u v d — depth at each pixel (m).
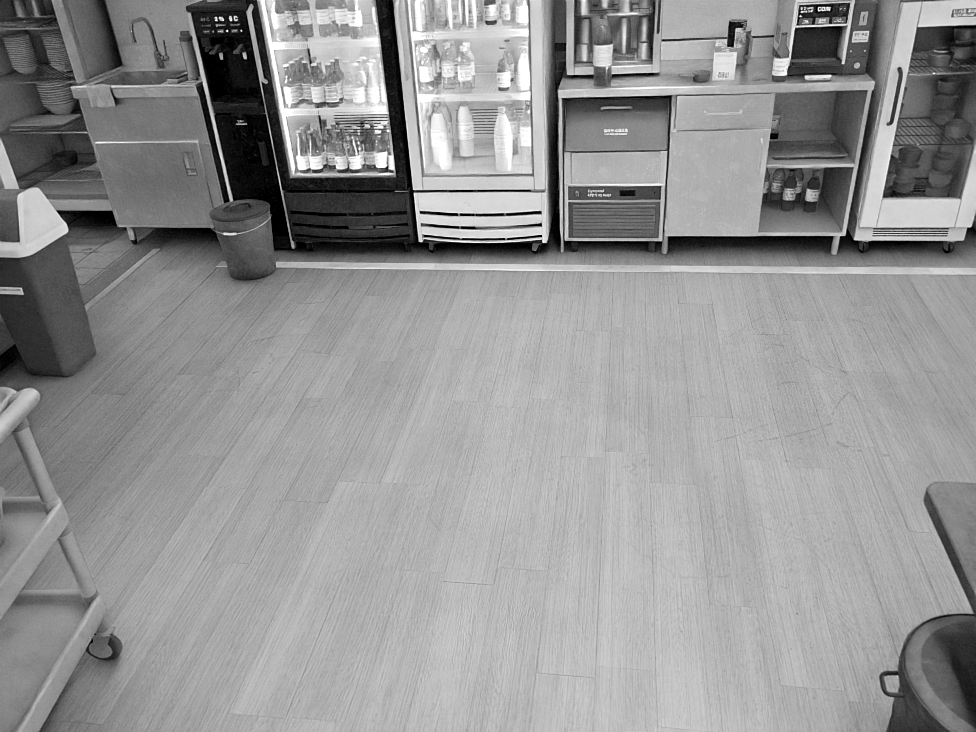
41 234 3.328
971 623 1.658
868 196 3.982
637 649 2.196
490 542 2.570
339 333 3.791
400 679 2.157
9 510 2.016
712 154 3.991
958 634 1.635
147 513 2.784
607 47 3.832
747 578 2.386
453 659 2.202
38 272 3.331
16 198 3.232
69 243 4.937
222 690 2.161
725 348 3.483
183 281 4.380
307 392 3.375
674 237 4.509
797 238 4.403
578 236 4.329
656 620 2.275
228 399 3.363
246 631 2.324
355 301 4.063
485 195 4.212
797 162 4.007
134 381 3.527
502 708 2.066
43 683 1.927
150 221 4.709
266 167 4.387
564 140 4.117
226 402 3.345
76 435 3.205
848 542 2.486
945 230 4.062
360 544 2.596
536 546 2.543
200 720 2.089
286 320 3.931
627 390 3.253
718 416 3.070
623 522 2.613
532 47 3.800
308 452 3.024
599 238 4.326
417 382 3.392
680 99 3.883
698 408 3.121
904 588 2.325
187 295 4.229
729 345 3.502
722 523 2.584
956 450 2.826
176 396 3.405
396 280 4.243
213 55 4.237
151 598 2.453
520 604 2.350
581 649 2.205
